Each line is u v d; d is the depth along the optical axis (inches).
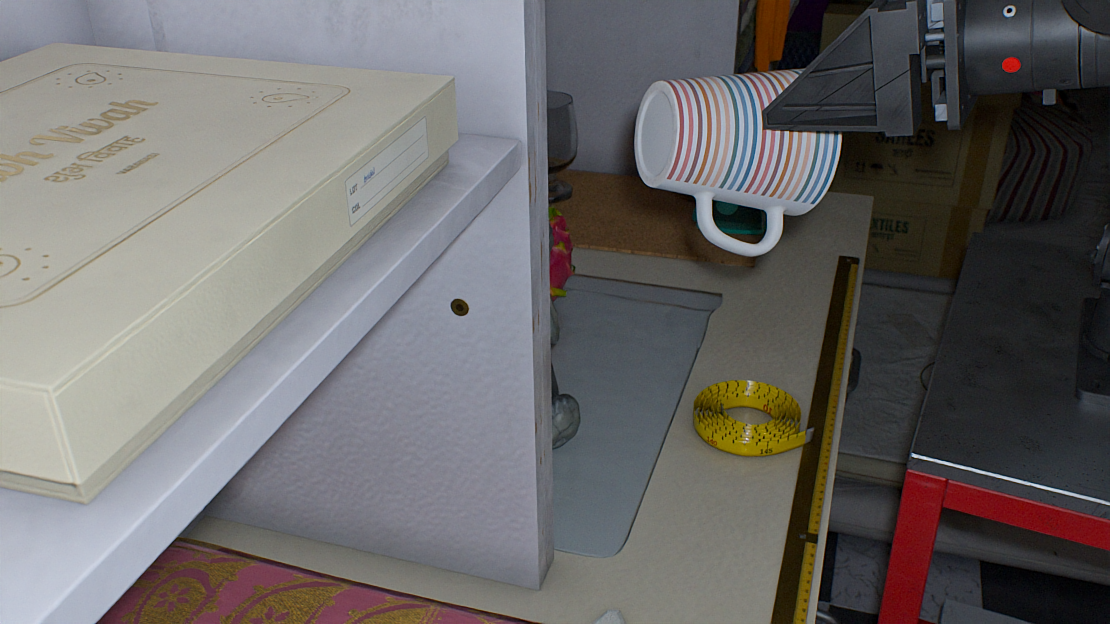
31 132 18.99
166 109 20.07
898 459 75.87
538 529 29.78
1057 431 34.84
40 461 12.34
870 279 109.12
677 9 53.75
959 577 73.74
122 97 20.74
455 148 23.40
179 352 13.84
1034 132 109.50
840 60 22.62
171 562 31.49
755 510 33.84
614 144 58.40
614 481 35.20
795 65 123.75
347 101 20.38
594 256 50.12
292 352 15.85
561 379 40.72
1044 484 32.47
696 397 38.33
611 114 57.61
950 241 103.24
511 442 28.42
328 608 29.86
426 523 30.97
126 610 29.80
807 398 39.37
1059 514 32.62
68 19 25.48
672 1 53.64
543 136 25.05
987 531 73.13
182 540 32.39
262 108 20.06
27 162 17.66
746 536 32.77
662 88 24.63
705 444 36.95
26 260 14.44
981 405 36.19
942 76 22.81
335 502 31.78
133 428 13.14
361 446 30.30
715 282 47.61
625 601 30.43
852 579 73.65
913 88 21.58
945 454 33.82
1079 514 32.35
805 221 53.25
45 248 14.77
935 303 95.91
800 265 48.97
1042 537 72.38
